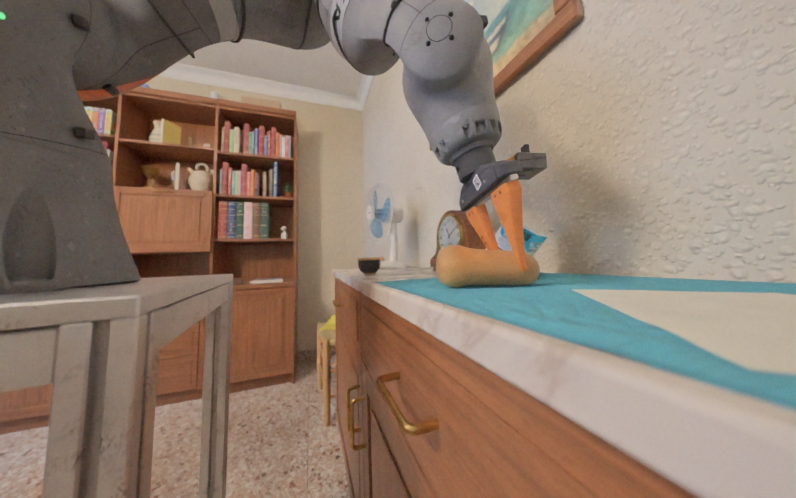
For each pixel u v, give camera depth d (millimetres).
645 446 77
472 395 176
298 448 1094
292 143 2256
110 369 164
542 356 112
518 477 134
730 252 314
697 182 341
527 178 356
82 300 162
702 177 336
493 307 190
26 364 150
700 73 338
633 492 89
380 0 320
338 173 2378
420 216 1199
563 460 114
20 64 246
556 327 133
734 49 311
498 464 148
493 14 698
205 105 1797
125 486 162
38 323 153
